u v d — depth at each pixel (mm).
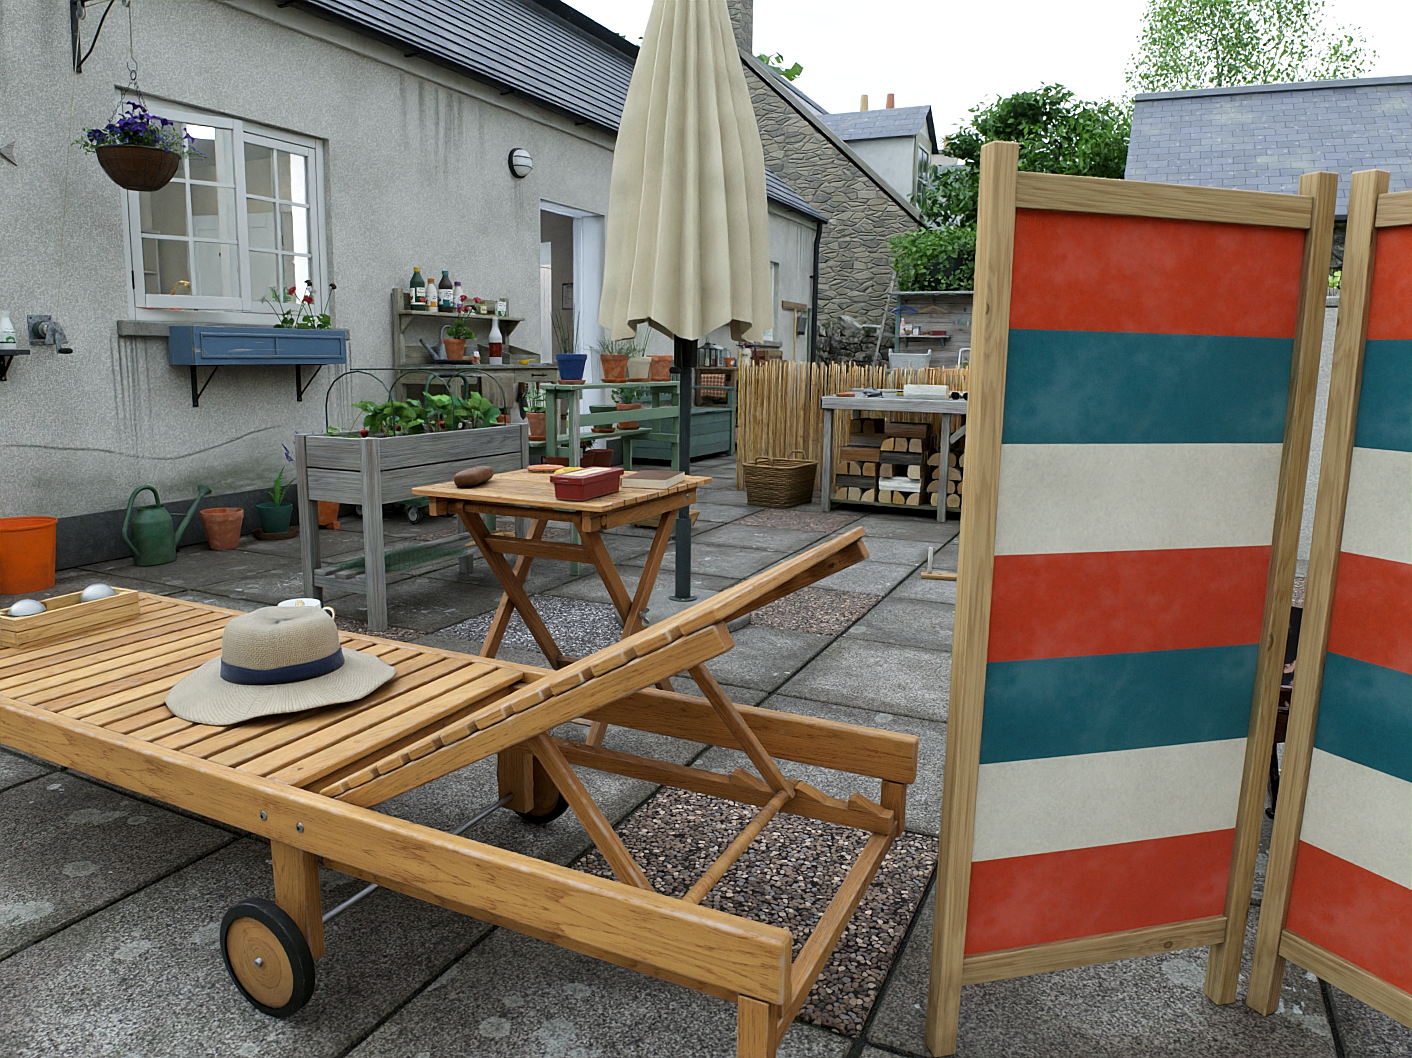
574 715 1044
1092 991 1359
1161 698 1222
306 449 3126
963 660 1131
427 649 1862
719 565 4187
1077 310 1100
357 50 5051
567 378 3877
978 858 1201
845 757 1500
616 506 2029
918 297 12296
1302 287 1158
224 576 3840
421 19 5906
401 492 3151
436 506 2187
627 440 4802
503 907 1092
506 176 6356
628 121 2982
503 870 1083
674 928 991
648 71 2918
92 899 1542
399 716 1519
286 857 1295
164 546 4036
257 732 1442
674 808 1919
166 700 1541
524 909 1079
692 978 1064
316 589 3220
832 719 2410
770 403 6499
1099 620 1180
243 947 1279
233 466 4631
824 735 1510
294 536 4683
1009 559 1136
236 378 4602
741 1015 971
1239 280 1142
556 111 6620
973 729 1149
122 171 3579
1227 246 1131
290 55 4700
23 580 3492
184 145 3820
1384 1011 1151
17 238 3622
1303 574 4155
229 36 4377
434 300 5642
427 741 1148
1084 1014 1309
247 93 4499
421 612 3348
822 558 1242
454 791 1976
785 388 6465
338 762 1351
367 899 1570
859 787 2026
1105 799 1229
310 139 4914
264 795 1250
